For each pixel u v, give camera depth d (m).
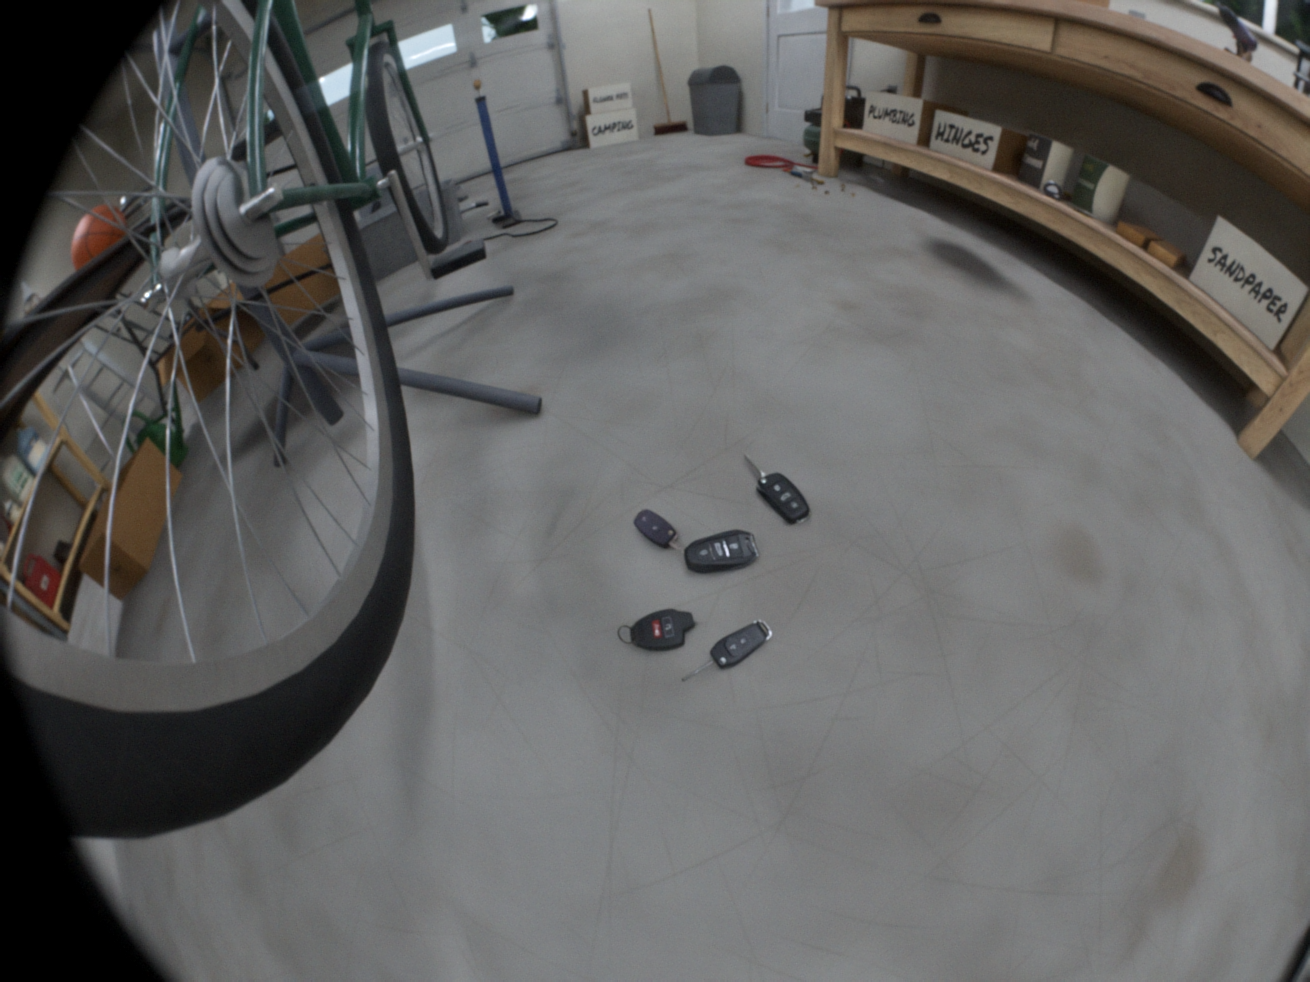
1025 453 0.555
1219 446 0.584
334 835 0.229
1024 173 0.934
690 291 0.833
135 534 0.339
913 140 1.218
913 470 0.535
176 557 0.411
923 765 0.323
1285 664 0.276
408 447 0.376
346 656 0.170
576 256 1.005
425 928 0.194
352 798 0.264
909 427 0.583
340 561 0.447
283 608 0.391
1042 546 0.459
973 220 1.316
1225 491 0.504
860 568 0.452
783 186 1.435
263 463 0.580
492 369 0.693
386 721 0.328
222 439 0.658
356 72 0.286
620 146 2.535
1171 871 0.179
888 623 0.413
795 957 0.218
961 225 1.245
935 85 1.301
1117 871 0.208
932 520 0.488
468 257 0.507
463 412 0.624
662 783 0.322
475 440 0.582
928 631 0.405
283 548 0.453
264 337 1.095
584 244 1.062
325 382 0.742
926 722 0.348
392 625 0.233
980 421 0.594
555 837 0.283
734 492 0.516
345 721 0.147
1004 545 0.463
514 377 0.673
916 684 0.372
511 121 2.342
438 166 2.287
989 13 0.567
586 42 2.094
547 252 1.050
